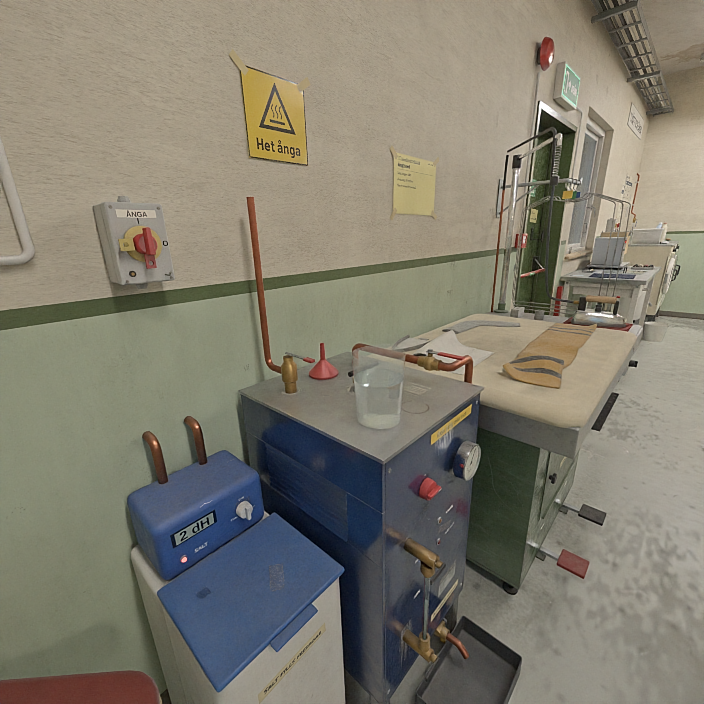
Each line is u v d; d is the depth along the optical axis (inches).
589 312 67.74
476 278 80.87
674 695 42.83
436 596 40.68
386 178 52.56
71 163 26.91
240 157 36.13
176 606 28.47
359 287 52.84
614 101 138.17
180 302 34.56
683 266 206.11
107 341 30.78
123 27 27.62
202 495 32.72
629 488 76.20
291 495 37.35
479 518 54.44
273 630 26.52
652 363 144.01
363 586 32.66
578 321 68.66
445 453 34.88
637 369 138.50
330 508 33.17
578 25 95.75
